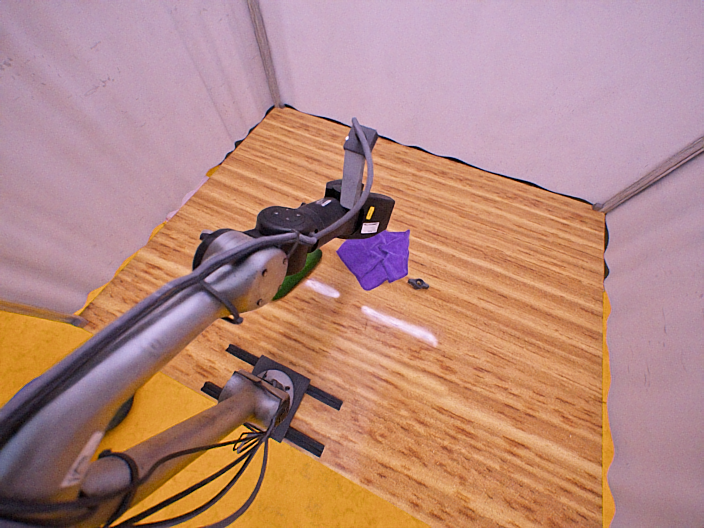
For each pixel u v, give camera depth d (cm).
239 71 81.8
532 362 62.4
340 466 52.7
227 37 73.7
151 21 57.0
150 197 72.2
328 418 56.4
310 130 97.4
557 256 75.6
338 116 98.4
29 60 43.2
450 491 51.4
